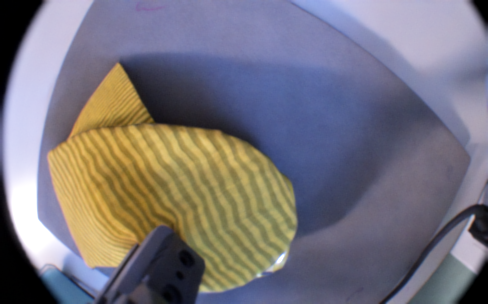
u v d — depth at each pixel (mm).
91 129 84
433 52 125
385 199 127
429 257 158
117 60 103
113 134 81
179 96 109
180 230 81
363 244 131
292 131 116
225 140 86
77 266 136
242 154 87
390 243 134
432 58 126
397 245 135
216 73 108
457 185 132
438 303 128
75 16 104
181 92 109
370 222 129
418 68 126
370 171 122
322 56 110
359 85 114
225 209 85
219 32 105
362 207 126
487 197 117
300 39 108
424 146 123
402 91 116
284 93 112
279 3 104
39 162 107
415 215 132
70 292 117
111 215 70
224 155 86
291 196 91
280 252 91
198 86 109
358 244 131
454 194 133
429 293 149
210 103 111
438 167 127
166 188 83
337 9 117
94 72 103
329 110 115
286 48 108
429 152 124
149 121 88
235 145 86
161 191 82
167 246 58
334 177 121
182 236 80
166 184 83
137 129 82
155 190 82
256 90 111
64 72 100
